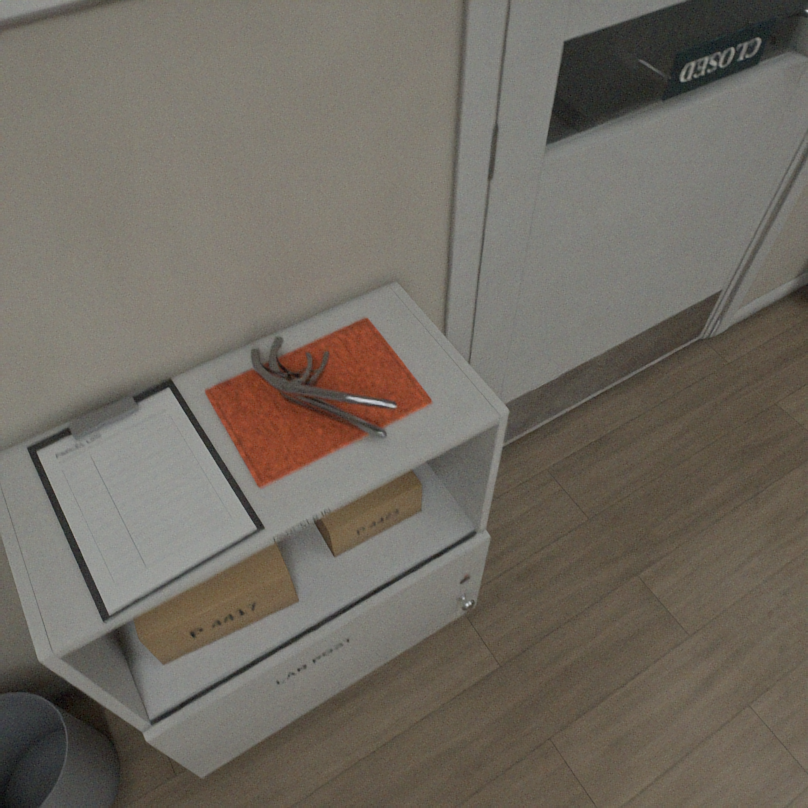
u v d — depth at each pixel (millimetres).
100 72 741
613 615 1754
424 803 1507
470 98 1027
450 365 1126
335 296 1188
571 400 2074
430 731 1593
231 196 937
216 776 1538
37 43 691
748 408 2138
